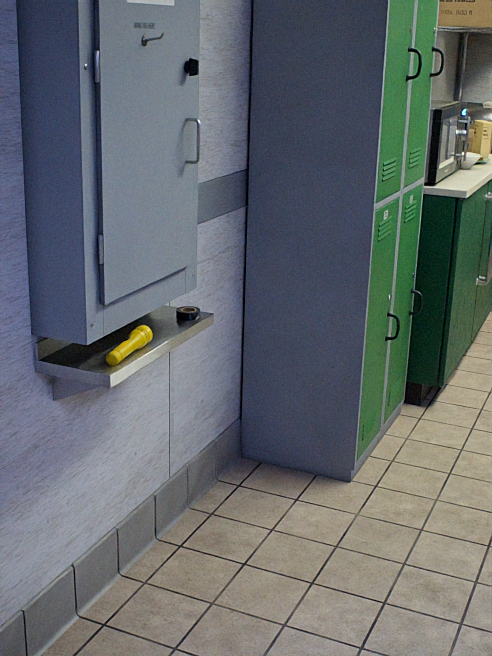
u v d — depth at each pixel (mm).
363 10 2542
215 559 2544
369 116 2622
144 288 2069
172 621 2270
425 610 2338
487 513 2827
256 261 2912
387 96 2646
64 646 2163
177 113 2055
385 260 2923
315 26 2613
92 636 2203
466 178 3585
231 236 2829
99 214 1839
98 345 2059
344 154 2687
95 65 1735
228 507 2826
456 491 2960
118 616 2282
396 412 3494
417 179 3165
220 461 3004
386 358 3152
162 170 2033
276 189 2812
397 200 2947
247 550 2593
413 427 3439
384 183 2764
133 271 1985
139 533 2537
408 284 3290
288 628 2255
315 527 2724
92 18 1713
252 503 2853
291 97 2706
